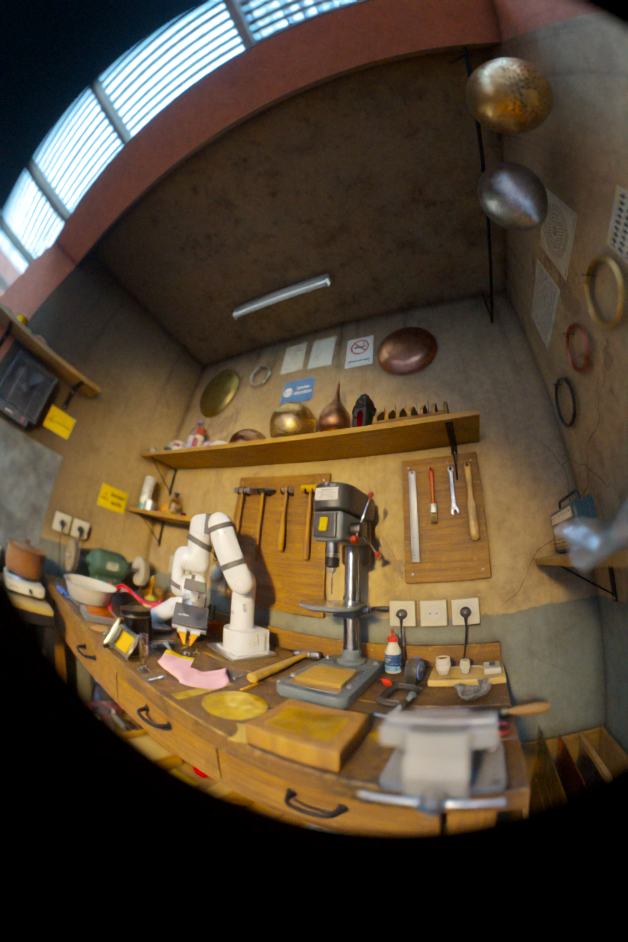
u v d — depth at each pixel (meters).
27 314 0.574
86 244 0.753
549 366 0.975
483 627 0.673
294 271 1.273
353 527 0.726
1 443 0.433
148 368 1.337
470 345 1.272
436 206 1.029
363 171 0.895
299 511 1.024
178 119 0.500
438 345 1.321
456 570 0.782
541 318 0.957
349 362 1.409
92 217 0.664
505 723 0.277
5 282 1.364
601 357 0.579
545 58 0.303
